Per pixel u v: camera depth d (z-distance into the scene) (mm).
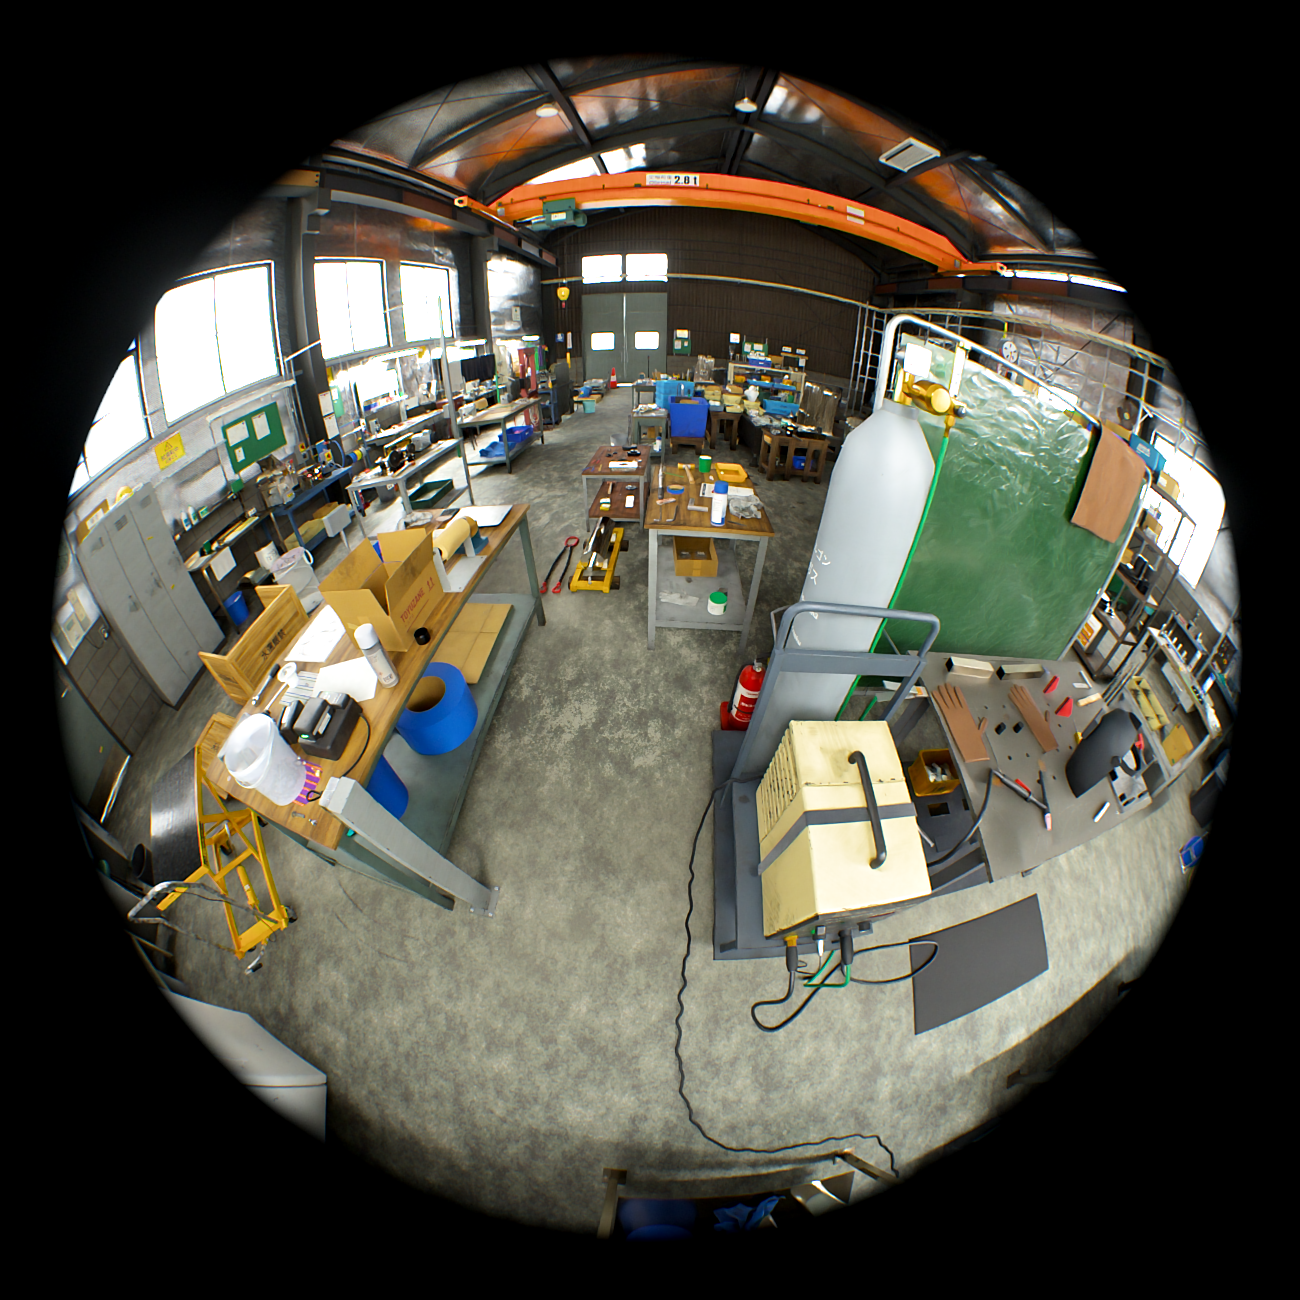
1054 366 3138
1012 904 1073
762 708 1023
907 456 605
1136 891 703
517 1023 948
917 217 3940
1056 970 696
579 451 5569
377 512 4267
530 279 8785
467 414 7001
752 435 4860
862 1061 752
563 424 7232
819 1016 944
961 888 1063
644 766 1818
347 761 862
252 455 2632
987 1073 465
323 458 3489
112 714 1067
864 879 646
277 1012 641
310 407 3303
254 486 2809
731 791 1362
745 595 2811
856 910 603
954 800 1364
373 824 711
